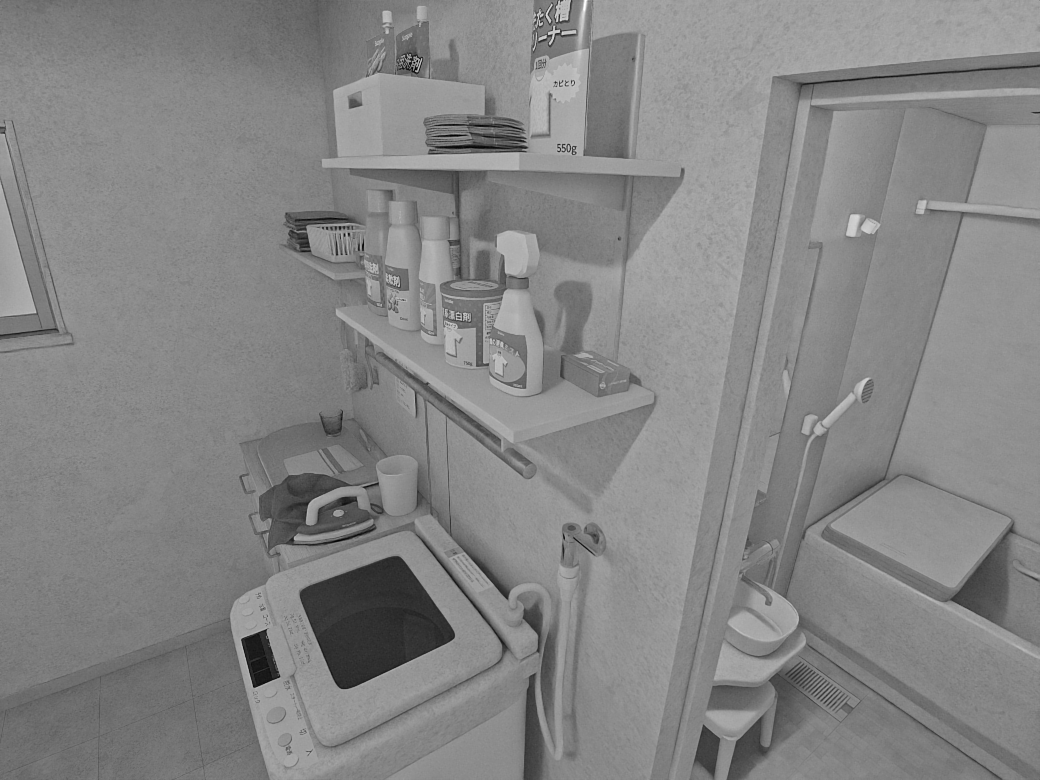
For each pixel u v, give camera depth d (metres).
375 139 0.925
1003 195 1.972
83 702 1.903
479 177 1.120
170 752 1.757
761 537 1.939
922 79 0.515
